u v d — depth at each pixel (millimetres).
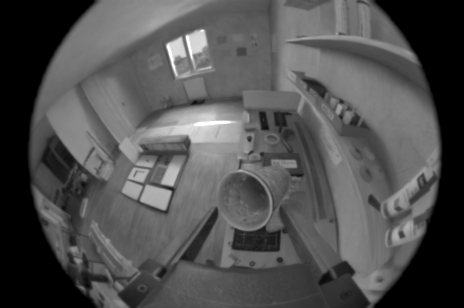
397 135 105
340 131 278
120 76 1923
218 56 2319
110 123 1888
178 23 1357
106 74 1394
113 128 2004
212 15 1395
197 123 2496
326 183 540
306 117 899
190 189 1458
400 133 91
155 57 2195
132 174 1719
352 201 321
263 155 736
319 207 466
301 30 524
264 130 907
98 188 1558
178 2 539
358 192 166
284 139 765
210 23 1581
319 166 620
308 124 871
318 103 404
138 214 1215
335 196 465
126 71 2071
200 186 1476
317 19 269
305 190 548
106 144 1959
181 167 1697
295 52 822
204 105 3097
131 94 2594
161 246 941
